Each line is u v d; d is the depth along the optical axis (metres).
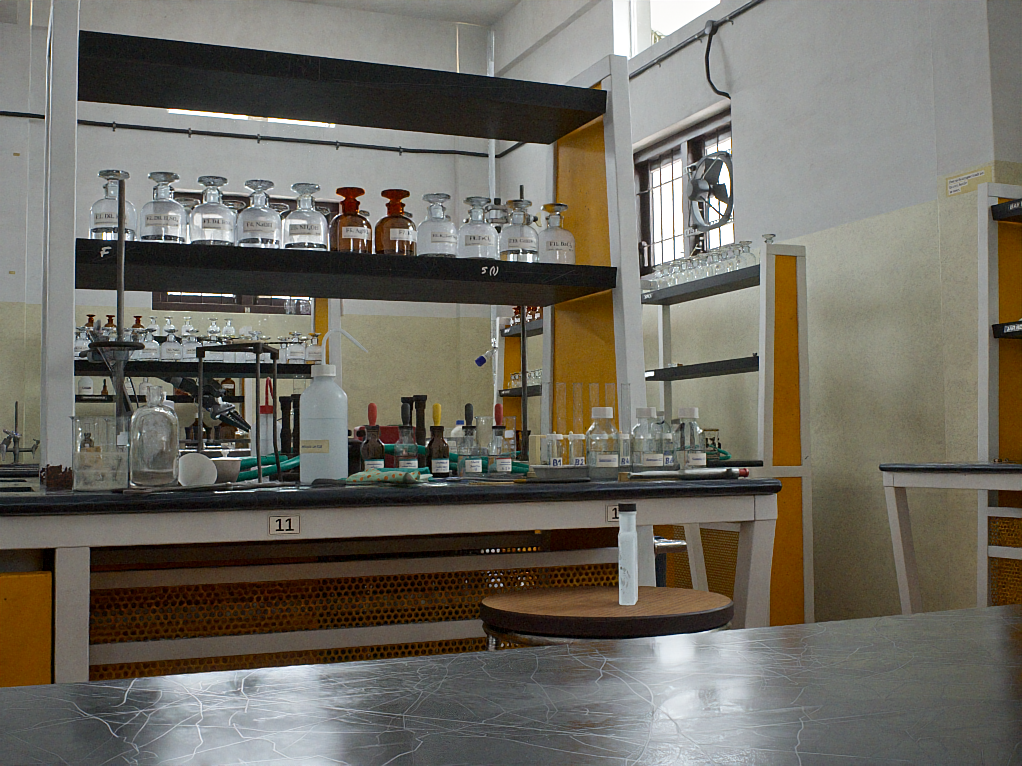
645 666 0.256
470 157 7.685
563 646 0.284
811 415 4.740
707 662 0.259
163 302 7.034
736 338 5.235
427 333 7.566
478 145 7.711
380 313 7.452
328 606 1.871
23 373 6.557
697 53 5.551
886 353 4.337
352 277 2.000
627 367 2.132
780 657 0.264
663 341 5.197
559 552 2.024
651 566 2.100
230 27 7.119
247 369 4.354
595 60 6.517
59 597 1.390
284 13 7.255
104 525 1.401
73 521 1.388
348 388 7.344
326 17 7.358
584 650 0.277
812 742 0.187
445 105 2.151
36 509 1.357
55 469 1.736
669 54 5.749
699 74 5.534
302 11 7.300
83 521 1.392
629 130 2.198
